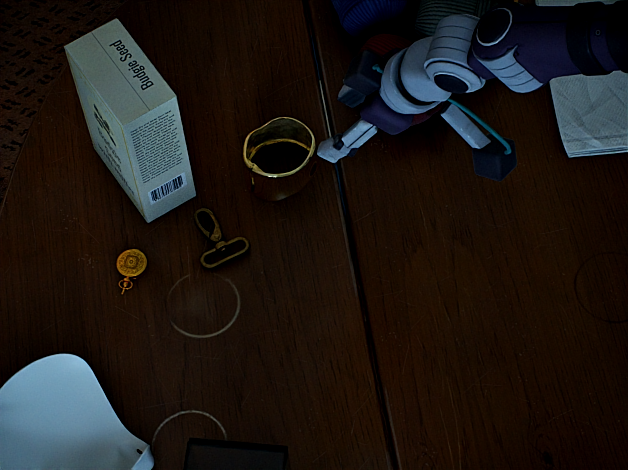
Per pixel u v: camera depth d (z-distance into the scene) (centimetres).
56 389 123.2
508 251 130.1
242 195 133.5
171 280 129.8
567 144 134.2
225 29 142.0
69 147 136.4
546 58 94.6
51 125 137.6
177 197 131.9
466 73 99.3
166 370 125.9
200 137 136.4
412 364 125.4
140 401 124.6
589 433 122.2
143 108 119.9
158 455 122.4
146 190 128.2
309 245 130.9
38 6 237.5
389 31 137.8
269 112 137.4
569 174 133.5
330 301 128.4
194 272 130.1
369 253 130.4
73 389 123.5
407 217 131.9
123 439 122.4
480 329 126.7
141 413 124.2
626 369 124.7
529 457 121.4
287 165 134.8
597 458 121.2
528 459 121.3
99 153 135.1
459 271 129.3
